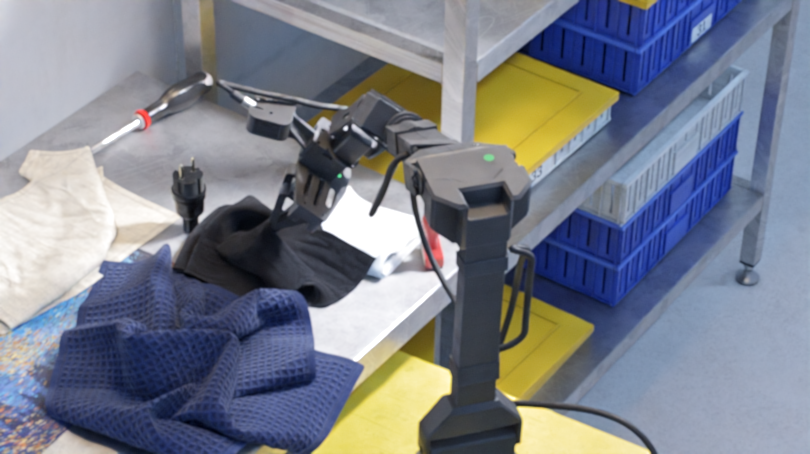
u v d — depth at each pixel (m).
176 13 2.736
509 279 3.283
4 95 2.500
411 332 2.292
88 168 2.452
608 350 3.146
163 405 2.098
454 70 2.394
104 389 2.156
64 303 2.274
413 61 2.429
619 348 3.162
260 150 2.518
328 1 2.513
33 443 2.093
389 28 2.467
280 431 2.101
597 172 2.835
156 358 2.121
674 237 3.336
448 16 2.357
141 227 2.387
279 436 2.097
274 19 2.940
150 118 2.543
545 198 2.783
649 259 3.277
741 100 3.365
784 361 3.436
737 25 3.148
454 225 1.874
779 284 3.601
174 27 2.743
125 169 2.483
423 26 2.468
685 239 3.373
